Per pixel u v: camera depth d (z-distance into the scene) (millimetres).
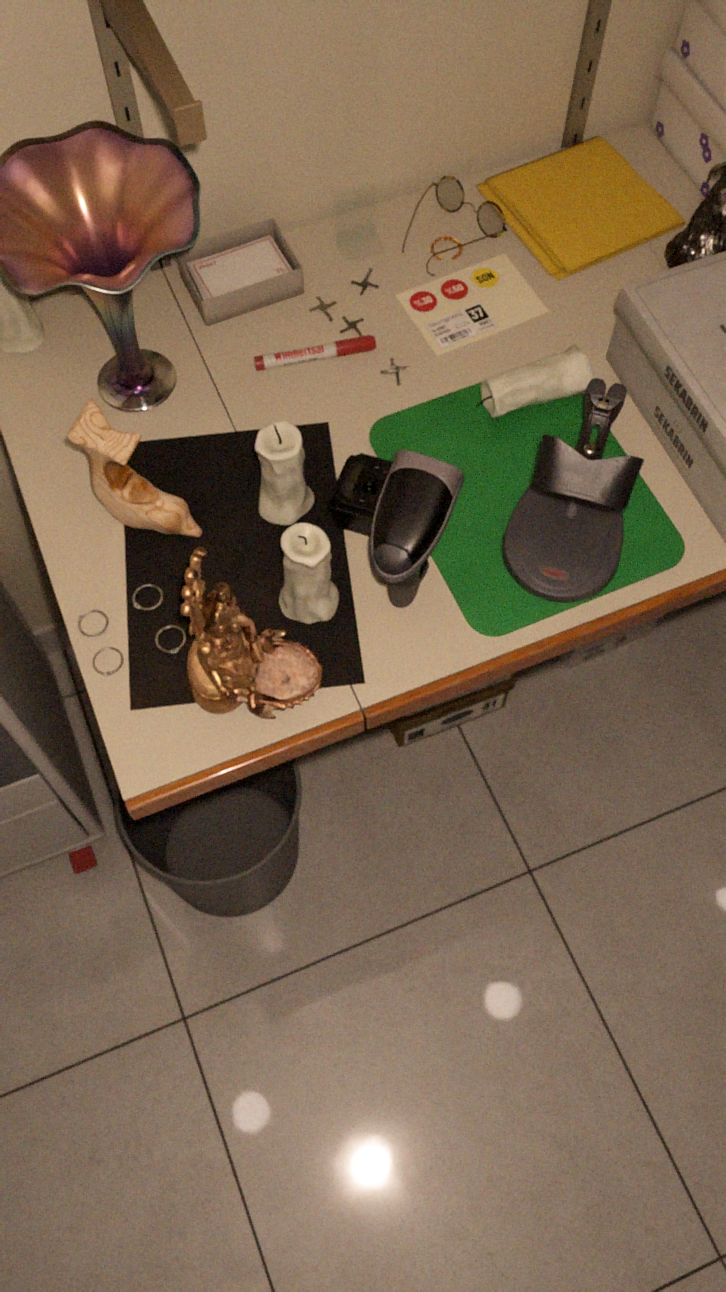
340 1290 1492
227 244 1269
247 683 973
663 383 1106
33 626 1855
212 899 1572
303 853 1769
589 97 1323
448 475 946
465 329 1237
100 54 1039
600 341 1231
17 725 1270
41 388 1204
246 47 1101
